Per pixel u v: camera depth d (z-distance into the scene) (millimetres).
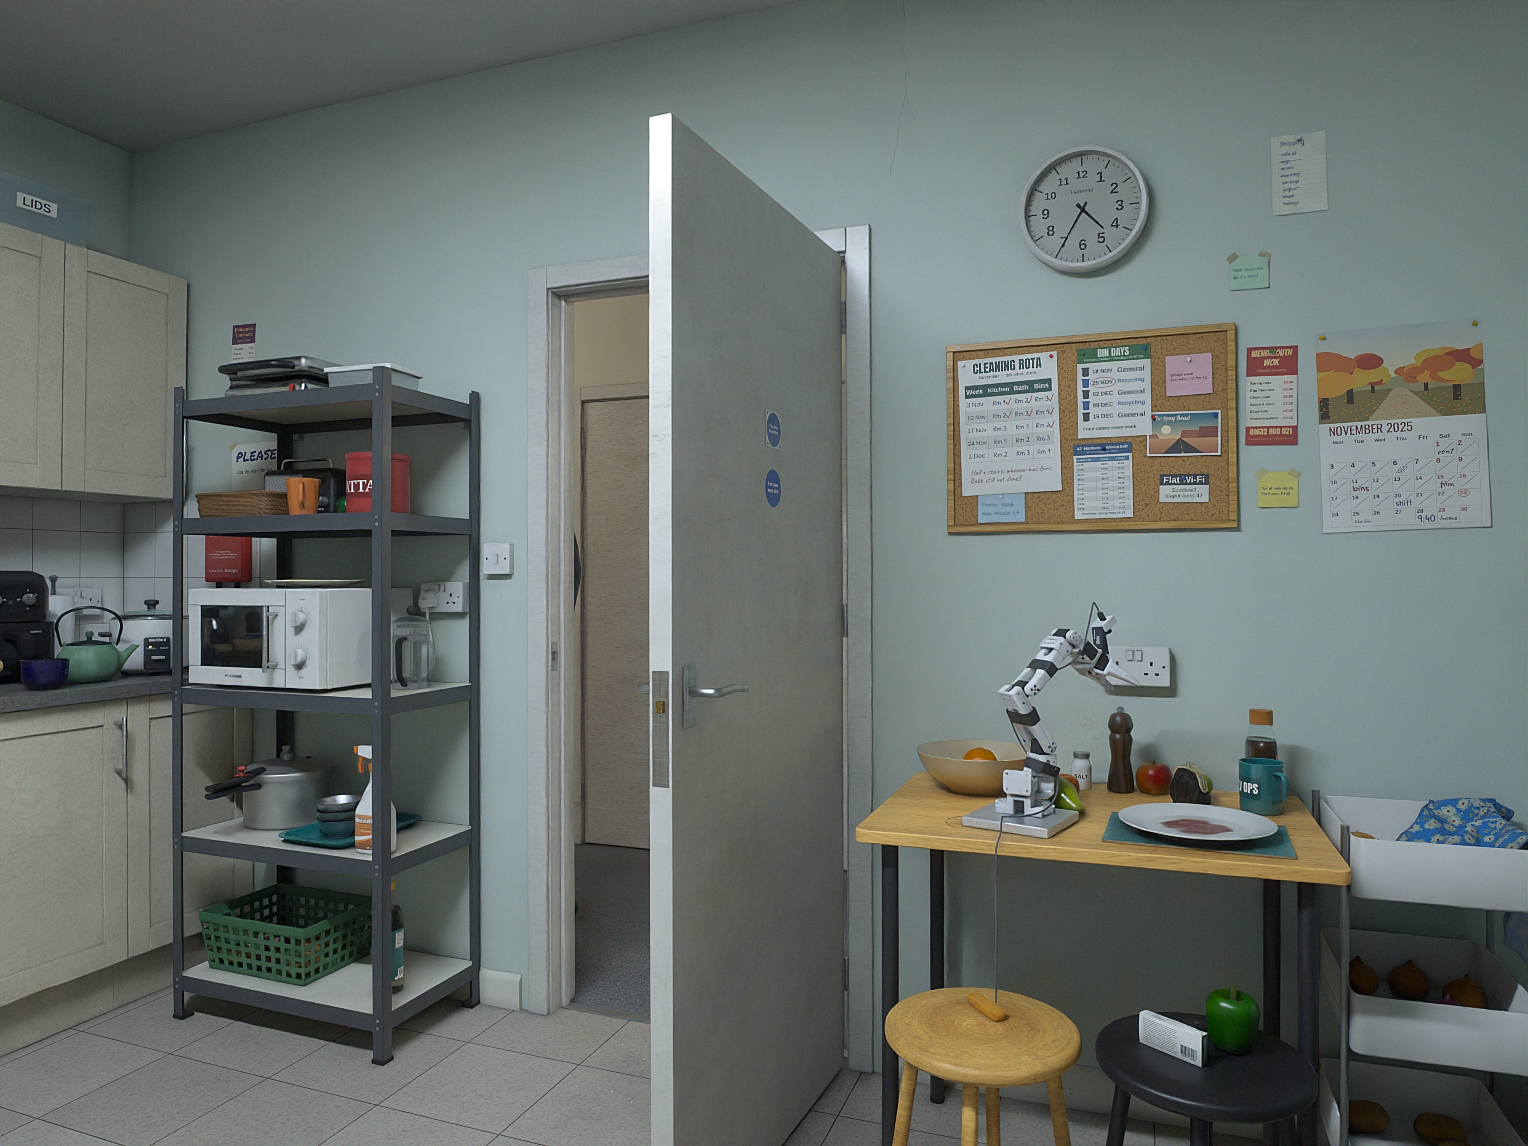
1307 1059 1566
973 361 2309
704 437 1769
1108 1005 2196
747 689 1782
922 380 2360
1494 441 1951
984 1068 1494
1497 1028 1608
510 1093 2281
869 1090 2293
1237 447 2117
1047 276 2261
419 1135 2104
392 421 2889
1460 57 1976
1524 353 1934
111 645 2738
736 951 1869
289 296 3064
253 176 3125
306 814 2756
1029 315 2274
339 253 2995
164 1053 2460
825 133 2453
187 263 3223
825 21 2456
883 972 1816
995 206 2304
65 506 3118
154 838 2772
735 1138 1858
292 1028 2606
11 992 2397
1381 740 2015
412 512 2886
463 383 2827
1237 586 2114
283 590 2547
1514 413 1939
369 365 2519
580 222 2697
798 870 2148
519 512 2755
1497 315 1951
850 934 2391
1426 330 1993
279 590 2552
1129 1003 2180
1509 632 1938
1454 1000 1816
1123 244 2164
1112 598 2204
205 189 3199
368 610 2669
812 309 2249
